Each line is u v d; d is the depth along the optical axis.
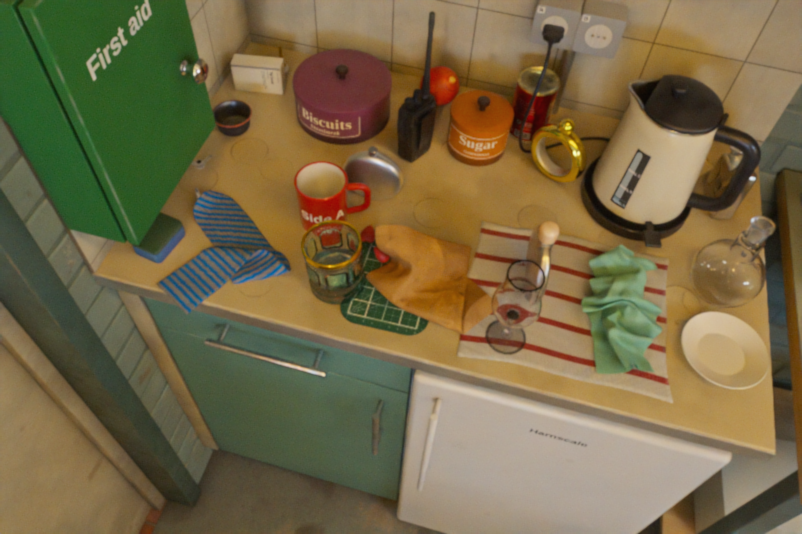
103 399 1.139
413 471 1.307
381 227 0.985
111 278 0.990
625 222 1.060
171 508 1.646
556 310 0.987
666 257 1.055
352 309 0.970
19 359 0.995
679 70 1.128
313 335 0.956
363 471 1.472
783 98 1.116
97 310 1.039
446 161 1.158
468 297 0.984
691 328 0.963
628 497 1.125
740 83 1.116
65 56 0.663
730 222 1.104
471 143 1.110
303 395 1.219
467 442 1.122
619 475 1.064
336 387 1.151
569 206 1.109
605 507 1.189
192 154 0.980
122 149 0.801
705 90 0.949
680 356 0.951
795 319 1.039
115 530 1.472
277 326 0.964
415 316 0.968
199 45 1.132
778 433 1.639
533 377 0.922
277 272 0.992
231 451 1.623
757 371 0.926
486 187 1.126
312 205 0.984
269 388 1.237
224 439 1.561
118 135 0.785
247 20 1.289
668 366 0.941
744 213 1.117
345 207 1.024
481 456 1.154
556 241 1.062
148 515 1.634
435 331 0.958
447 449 1.170
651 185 0.990
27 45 0.640
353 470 1.485
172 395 1.392
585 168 1.162
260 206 1.081
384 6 1.184
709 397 0.915
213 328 1.097
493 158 1.145
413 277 0.962
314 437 1.382
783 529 1.347
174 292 0.975
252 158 1.142
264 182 1.111
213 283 0.986
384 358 0.954
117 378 1.123
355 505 1.670
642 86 0.977
